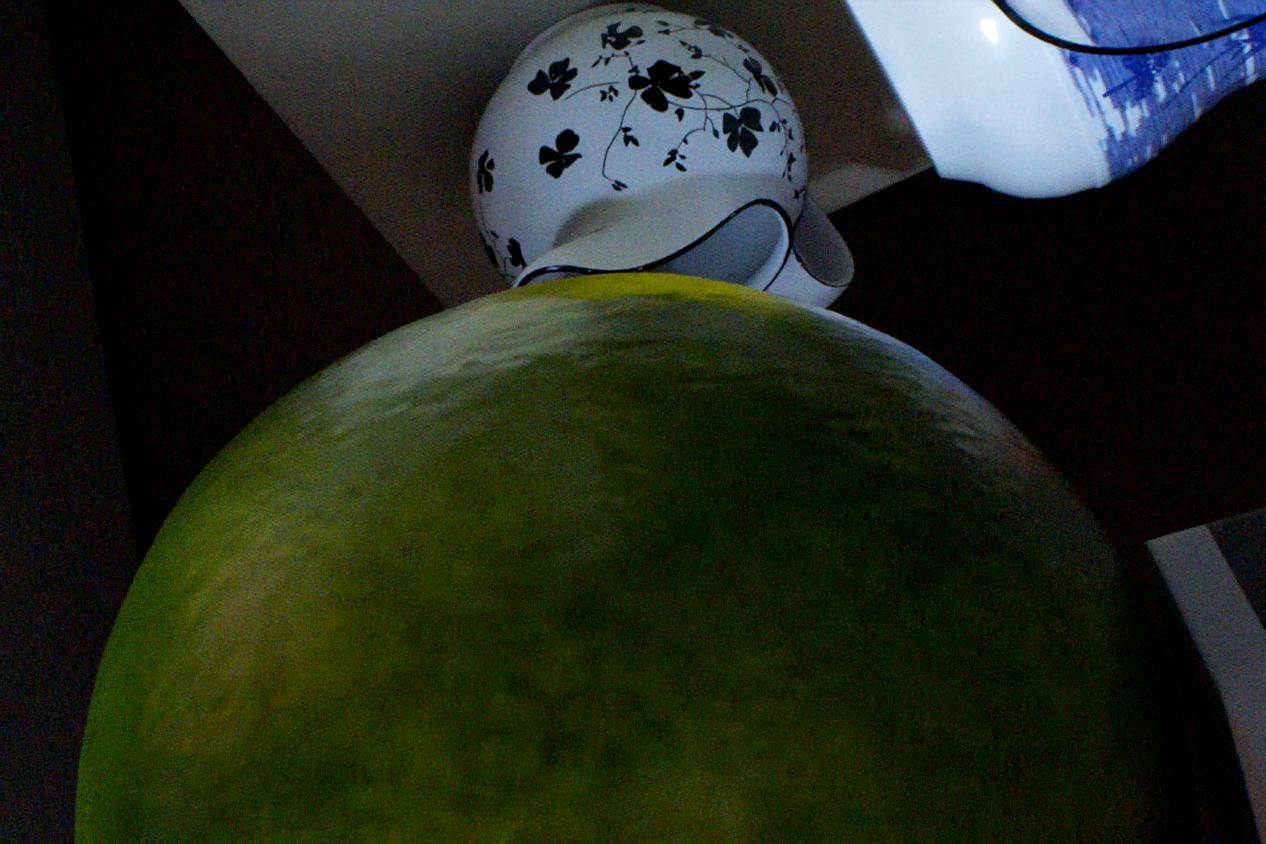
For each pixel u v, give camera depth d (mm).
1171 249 856
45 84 1053
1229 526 99
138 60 1123
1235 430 812
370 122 537
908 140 608
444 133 548
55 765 767
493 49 527
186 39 1116
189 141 1082
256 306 1017
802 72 568
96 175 1096
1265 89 873
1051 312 863
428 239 583
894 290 894
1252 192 854
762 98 500
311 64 513
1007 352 862
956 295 882
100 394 955
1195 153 871
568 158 488
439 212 575
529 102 496
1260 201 851
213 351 1014
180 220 1060
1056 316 861
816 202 620
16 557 808
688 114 487
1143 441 824
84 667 824
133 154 1092
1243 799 91
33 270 941
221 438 989
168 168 1079
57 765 769
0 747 735
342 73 519
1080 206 880
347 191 559
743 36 549
